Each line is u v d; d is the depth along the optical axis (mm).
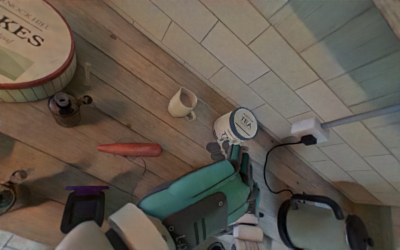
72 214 357
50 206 390
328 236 566
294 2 394
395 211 874
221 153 170
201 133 625
